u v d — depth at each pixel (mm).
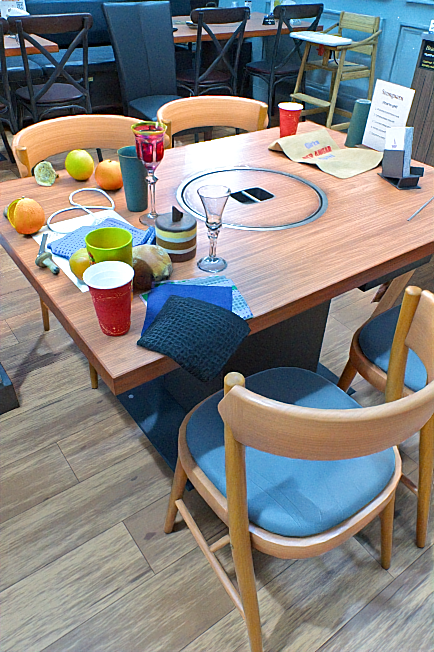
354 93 4011
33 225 1078
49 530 1348
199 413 1091
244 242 1116
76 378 1805
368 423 671
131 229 1114
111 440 1592
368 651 1144
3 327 2019
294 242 1123
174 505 1254
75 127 1676
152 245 968
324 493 942
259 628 1015
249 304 929
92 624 1169
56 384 1778
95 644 1137
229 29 3592
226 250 1085
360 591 1249
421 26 3370
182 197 1341
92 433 1611
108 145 1736
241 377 723
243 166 1481
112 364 789
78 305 909
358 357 1298
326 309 1513
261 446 740
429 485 1239
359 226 1197
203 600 1220
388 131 1391
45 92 2928
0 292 2211
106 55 4086
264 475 968
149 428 1627
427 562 1313
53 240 1093
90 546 1317
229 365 1364
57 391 1751
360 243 1130
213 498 960
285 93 4614
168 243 1011
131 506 1412
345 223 1207
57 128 1642
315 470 981
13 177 3221
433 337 883
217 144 1627
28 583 1237
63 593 1221
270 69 3902
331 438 689
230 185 1368
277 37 3616
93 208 1225
